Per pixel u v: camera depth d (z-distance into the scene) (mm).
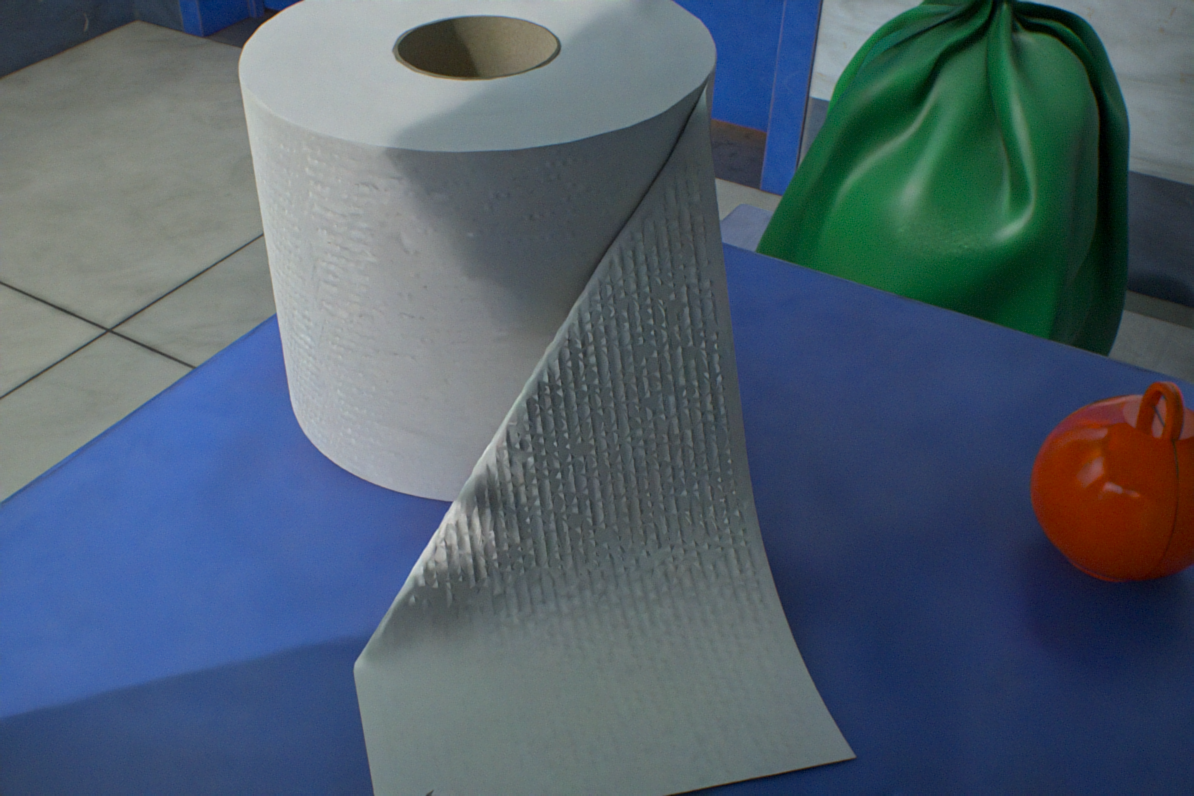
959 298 752
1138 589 369
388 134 333
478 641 353
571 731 333
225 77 1673
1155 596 366
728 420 359
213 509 405
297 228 365
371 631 363
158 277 1280
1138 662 347
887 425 431
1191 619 359
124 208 1396
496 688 344
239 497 409
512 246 342
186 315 1224
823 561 381
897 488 406
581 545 357
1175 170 1137
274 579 380
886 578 374
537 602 356
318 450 427
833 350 466
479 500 352
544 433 352
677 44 376
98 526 400
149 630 365
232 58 1724
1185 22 1068
